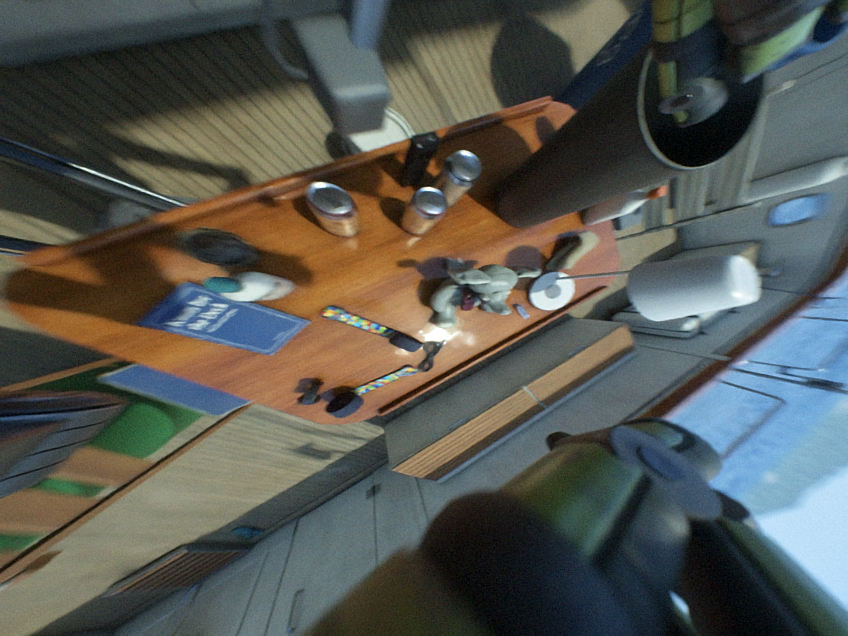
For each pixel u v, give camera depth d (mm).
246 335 373
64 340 771
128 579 1191
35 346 751
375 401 549
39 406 118
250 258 311
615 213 505
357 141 696
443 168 316
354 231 361
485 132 405
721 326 1563
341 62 60
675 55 84
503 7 874
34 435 103
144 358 345
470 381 1542
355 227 346
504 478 1201
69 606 1151
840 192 1269
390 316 475
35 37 505
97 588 1171
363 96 66
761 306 1584
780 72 1099
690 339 1568
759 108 259
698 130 299
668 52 84
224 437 1116
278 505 1419
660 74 93
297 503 1474
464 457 1299
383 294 451
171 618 1232
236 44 667
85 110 614
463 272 308
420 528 1140
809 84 1078
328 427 1332
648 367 1492
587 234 532
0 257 655
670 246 1971
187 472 1114
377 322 469
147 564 1228
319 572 1142
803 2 63
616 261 696
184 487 1138
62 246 260
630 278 367
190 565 1291
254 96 720
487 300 385
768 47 78
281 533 1451
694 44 80
